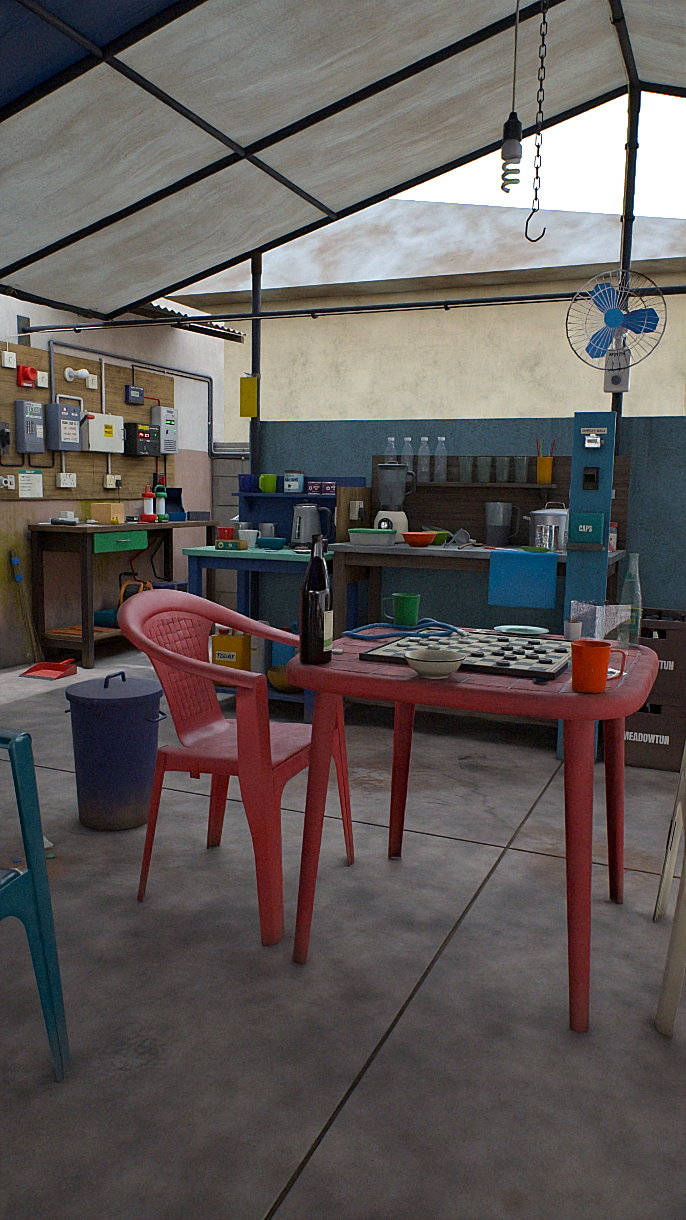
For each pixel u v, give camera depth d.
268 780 2.187
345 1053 1.782
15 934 2.225
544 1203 1.416
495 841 2.874
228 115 3.362
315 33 2.948
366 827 2.972
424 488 4.424
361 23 2.948
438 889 2.521
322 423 4.700
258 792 2.163
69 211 3.661
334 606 4.138
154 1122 1.579
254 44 2.945
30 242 3.945
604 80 3.814
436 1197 1.423
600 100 3.948
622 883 2.444
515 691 1.796
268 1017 1.897
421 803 3.209
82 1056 1.756
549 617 4.351
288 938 2.231
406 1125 1.583
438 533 4.123
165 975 2.052
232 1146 1.525
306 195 4.164
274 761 2.255
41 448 5.422
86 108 3.105
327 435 4.697
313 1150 1.526
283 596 4.906
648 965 2.136
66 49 2.798
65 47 2.788
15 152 3.222
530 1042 1.829
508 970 2.102
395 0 2.881
